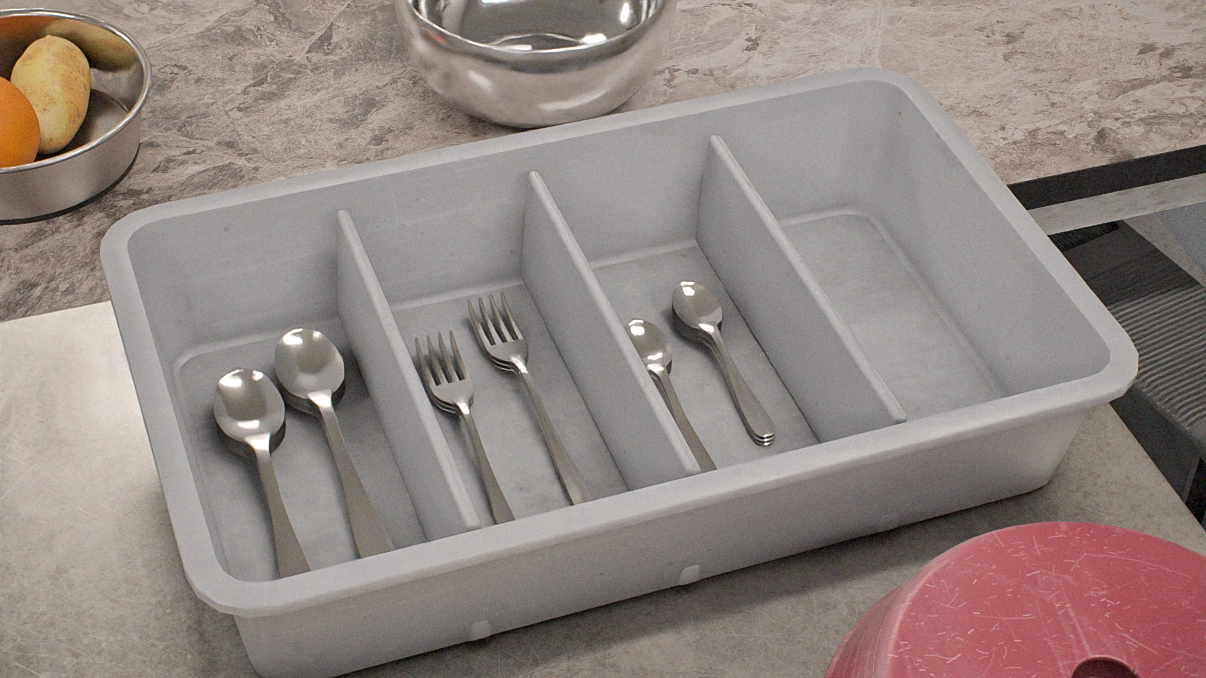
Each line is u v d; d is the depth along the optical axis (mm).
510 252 1273
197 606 1087
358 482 1136
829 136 1311
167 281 1197
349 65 1766
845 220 1341
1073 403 1077
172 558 1112
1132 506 1157
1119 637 961
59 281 1543
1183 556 1001
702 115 1266
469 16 1790
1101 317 1128
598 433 1186
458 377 1219
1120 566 995
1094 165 1681
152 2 1833
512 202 1253
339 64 1767
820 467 1037
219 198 1190
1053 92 1758
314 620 1005
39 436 1180
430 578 1013
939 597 977
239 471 1157
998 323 1214
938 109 1273
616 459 1162
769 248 1202
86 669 1054
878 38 1815
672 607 1094
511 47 1779
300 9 1830
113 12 1820
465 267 1268
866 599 1101
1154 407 1802
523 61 1607
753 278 1235
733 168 1238
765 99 1277
